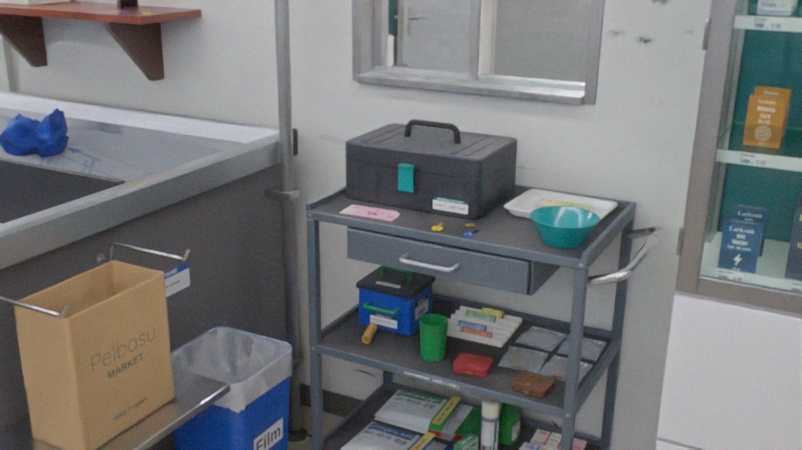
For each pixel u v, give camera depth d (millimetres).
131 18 2473
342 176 2606
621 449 2428
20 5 2742
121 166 2817
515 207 2149
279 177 2572
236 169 2320
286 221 2516
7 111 3035
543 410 1991
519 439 2441
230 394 2070
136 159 2809
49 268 1871
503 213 2133
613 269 2286
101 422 1768
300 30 2528
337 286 2736
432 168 2088
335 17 2461
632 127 2155
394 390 2691
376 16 2472
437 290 2564
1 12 2716
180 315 2279
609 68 2140
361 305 2356
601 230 2020
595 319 2352
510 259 1913
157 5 2751
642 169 2174
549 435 2432
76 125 2893
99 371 1739
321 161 2627
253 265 2530
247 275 2512
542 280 1976
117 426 1811
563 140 2249
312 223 2149
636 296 2278
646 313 2278
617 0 2084
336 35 2476
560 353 2223
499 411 2328
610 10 2099
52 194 2173
